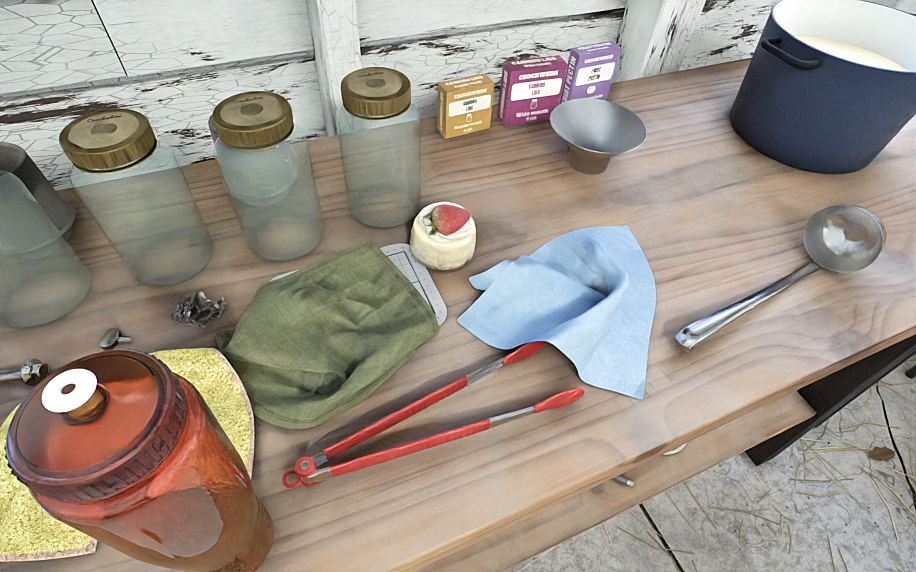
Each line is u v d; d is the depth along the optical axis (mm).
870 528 1282
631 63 983
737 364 551
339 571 404
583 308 586
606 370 535
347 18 679
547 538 948
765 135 792
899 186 777
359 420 487
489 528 438
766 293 605
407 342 525
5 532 373
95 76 694
